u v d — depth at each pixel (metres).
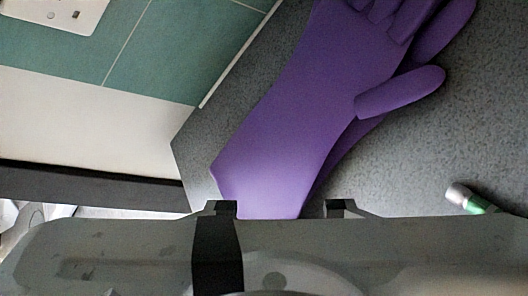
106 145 0.558
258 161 0.444
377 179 0.370
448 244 0.165
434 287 0.122
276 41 0.478
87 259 0.162
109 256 0.163
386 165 0.366
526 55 0.295
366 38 0.368
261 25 0.495
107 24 0.427
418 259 0.157
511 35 0.304
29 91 0.456
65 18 0.395
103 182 0.589
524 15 0.298
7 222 3.009
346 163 0.394
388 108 0.349
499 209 0.287
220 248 0.139
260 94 0.484
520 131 0.292
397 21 0.350
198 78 0.523
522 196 0.286
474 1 0.323
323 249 0.166
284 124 0.427
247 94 0.499
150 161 0.610
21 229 4.096
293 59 0.432
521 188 0.287
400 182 0.355
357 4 0.379
